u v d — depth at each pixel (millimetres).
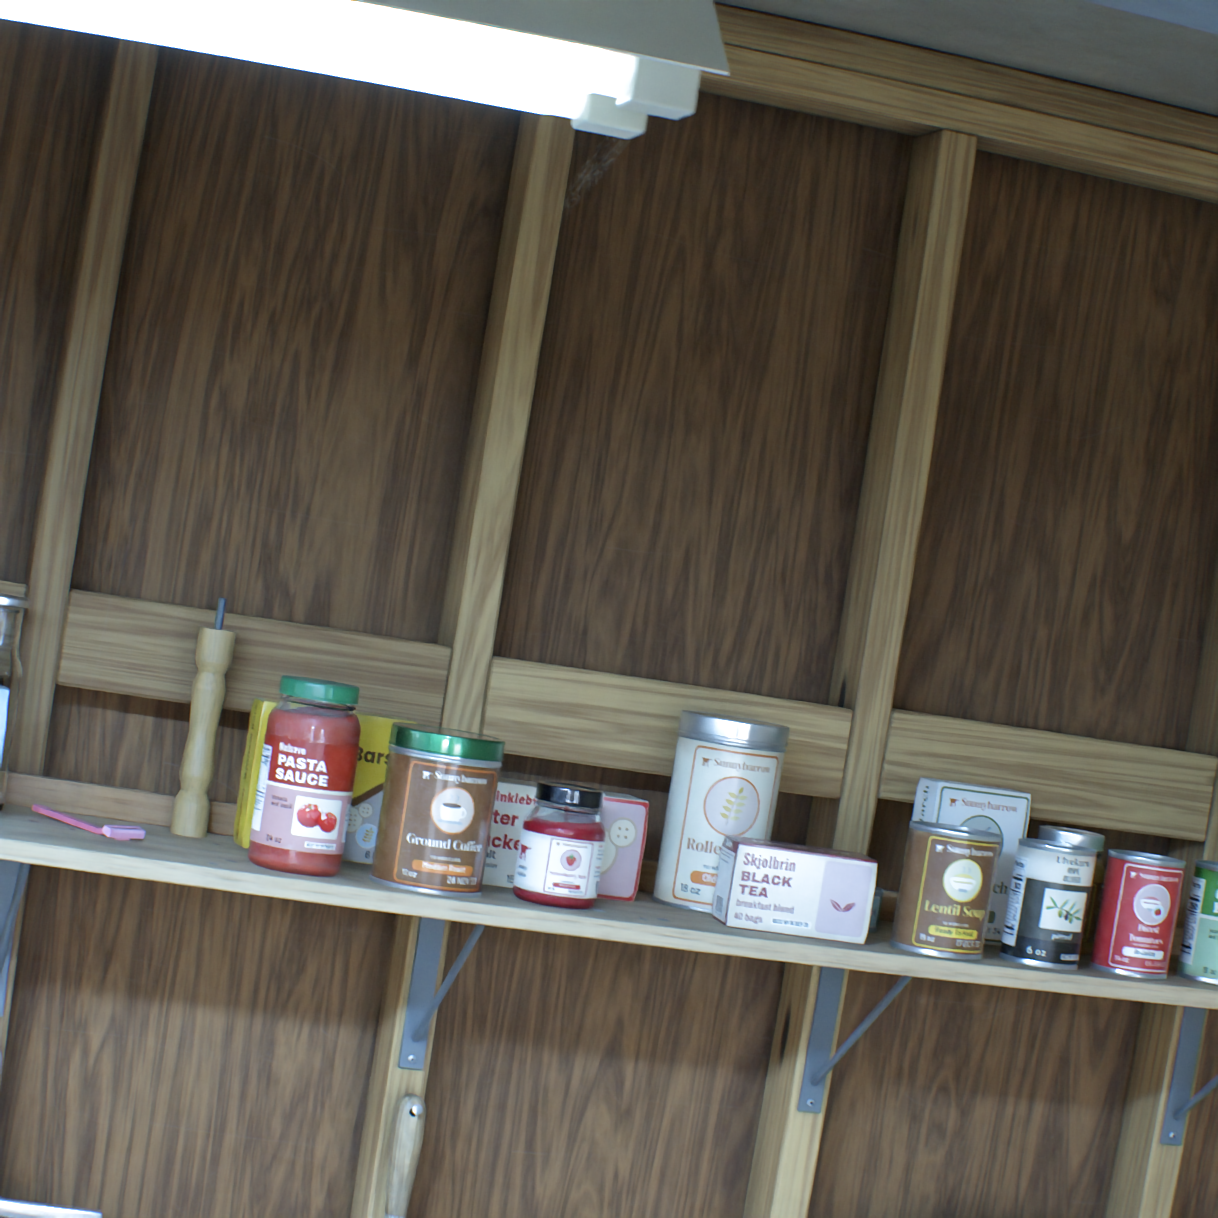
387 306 2837
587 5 1250
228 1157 2837
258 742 2634
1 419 2749
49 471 2675
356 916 2858
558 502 2888
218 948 2825
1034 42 2750
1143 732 3057
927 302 2879
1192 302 3048
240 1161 2840
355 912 2857
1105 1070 3066
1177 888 2712
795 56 2836
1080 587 3031
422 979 2781
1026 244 2998
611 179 2886
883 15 2747
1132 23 2587
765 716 2858
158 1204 2821
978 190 2982
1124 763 2956
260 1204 2847
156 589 2794
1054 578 3023
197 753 2658
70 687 2778
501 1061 2901
